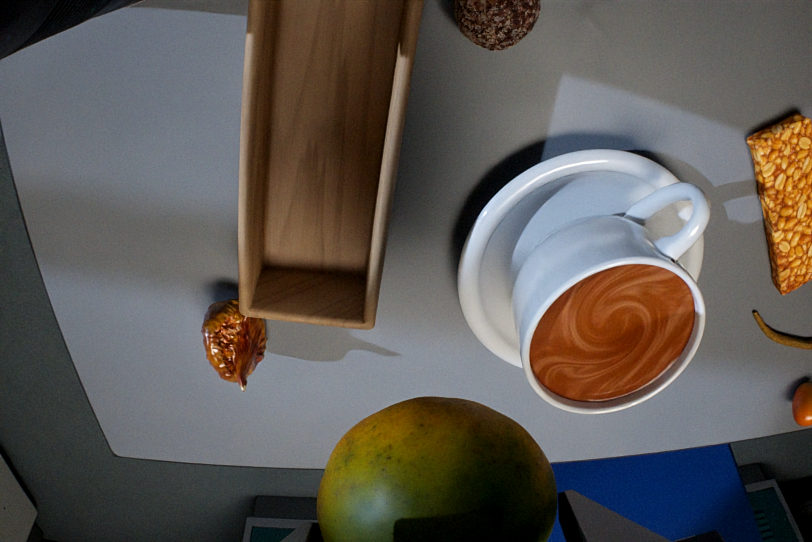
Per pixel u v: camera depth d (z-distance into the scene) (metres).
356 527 0.165
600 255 0.253
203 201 0.309
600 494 0.496
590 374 0.290
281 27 0.256
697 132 0.294
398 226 0.322
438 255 0.332
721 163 0.304
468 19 0.236
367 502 0.164
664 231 0.318
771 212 0.305
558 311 0.268
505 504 0.160
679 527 0.462
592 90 0.282
